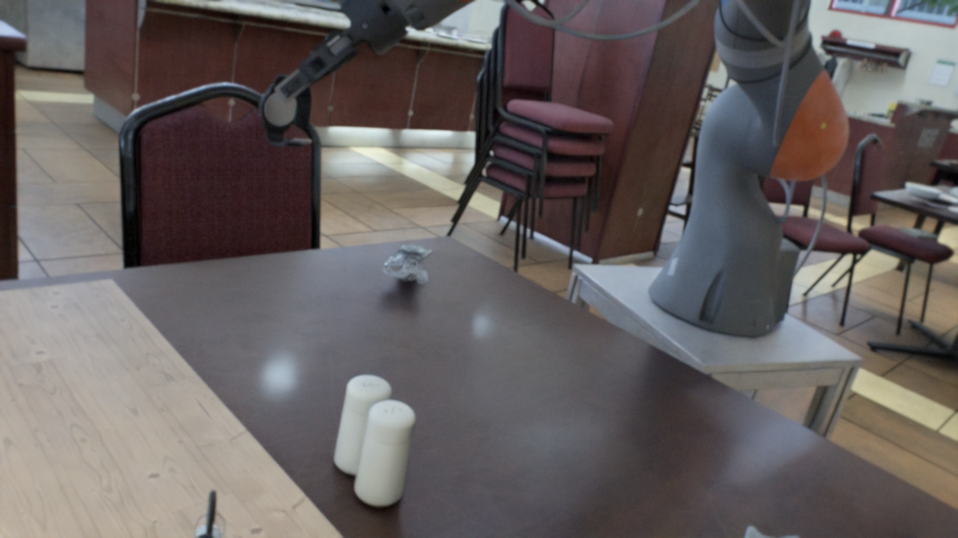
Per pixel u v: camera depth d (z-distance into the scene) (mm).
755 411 940
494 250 3750
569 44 3784
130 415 675
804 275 4502
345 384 803
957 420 2882
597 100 3691
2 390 673
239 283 996
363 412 634
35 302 836
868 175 3911
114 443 634
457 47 5632
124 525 549
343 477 653
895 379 3164
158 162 1278
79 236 2875
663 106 3691
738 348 1228
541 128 3196
